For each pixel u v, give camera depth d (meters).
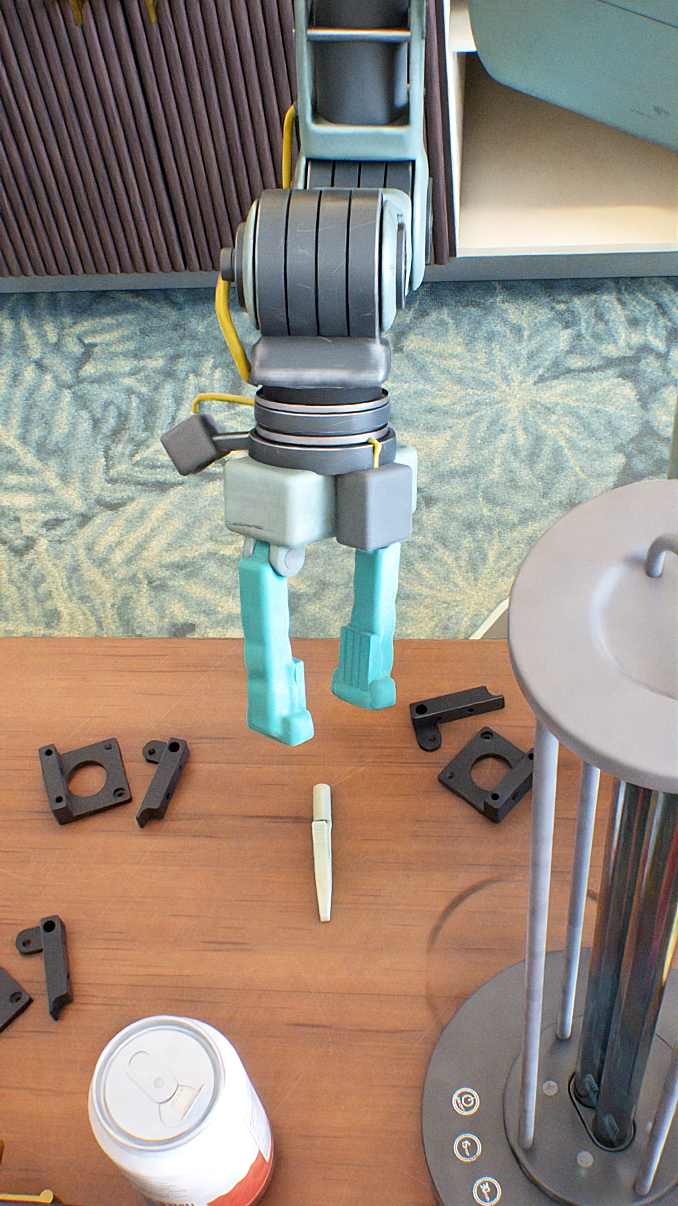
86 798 0.812
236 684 0.852
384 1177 0.685
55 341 2.342
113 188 2.129
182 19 1.894
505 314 2.272
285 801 0.804
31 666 0.874
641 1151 0.636
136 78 1.973
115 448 2.195
